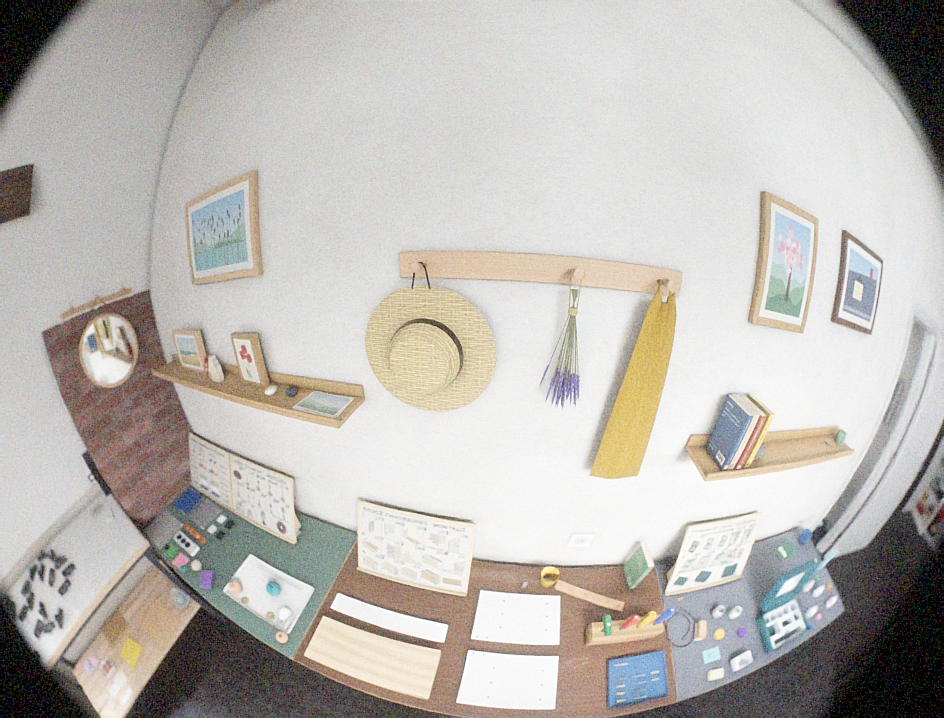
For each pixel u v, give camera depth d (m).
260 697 0.545
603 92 0.407
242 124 0.559
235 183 0.617
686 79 0.328
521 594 0.830
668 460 0.693
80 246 0.428
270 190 0.631
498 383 0.710
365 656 0.574
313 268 0.694
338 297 0.711
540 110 0.458
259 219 0.670
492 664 0.577
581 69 0.394
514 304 0.631
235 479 1.086
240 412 1.003
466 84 0.460
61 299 0.401
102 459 0.615
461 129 0.506
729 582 0.624
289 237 0.674
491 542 0.964
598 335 0.616
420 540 0.907
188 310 0.874
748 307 0.493
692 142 0.396
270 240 0.688
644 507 0.774
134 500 0.753
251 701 0.496
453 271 0.616
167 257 0.808
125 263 0.710
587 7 0.303
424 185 0.569
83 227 0.409
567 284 0.579
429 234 0.610
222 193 0.639
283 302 0.753
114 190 0.486
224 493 1.095
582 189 0.509
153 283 0.889
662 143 0.421
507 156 0.514
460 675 0.550
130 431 0.812
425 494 0.919
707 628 0.488
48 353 0.360
